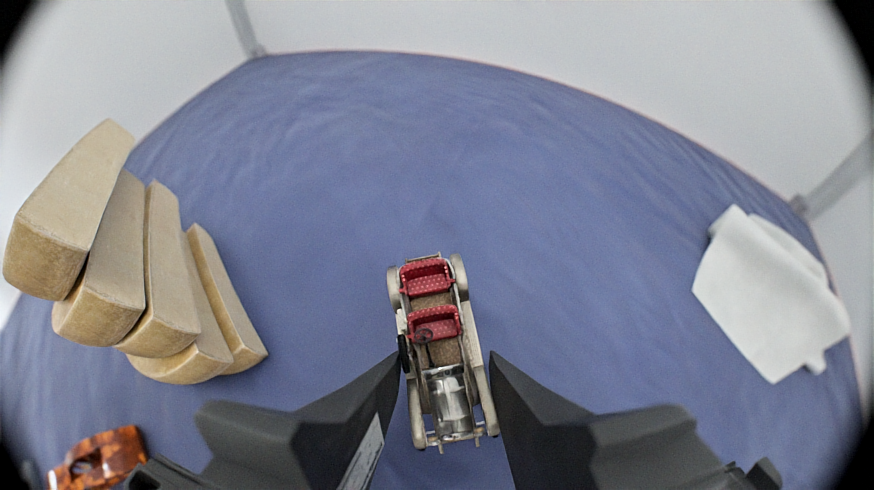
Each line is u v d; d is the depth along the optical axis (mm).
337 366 153
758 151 238
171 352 89
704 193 236
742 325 143
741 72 186
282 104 332
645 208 219
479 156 250
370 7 363
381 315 171
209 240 193
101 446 75
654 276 180
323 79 369
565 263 189
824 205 178
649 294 172
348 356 156
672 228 206
